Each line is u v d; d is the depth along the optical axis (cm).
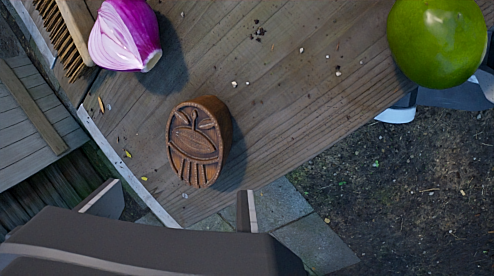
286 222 128.7
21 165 107.4
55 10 24.9
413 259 114.7
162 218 33.8
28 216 109.1
